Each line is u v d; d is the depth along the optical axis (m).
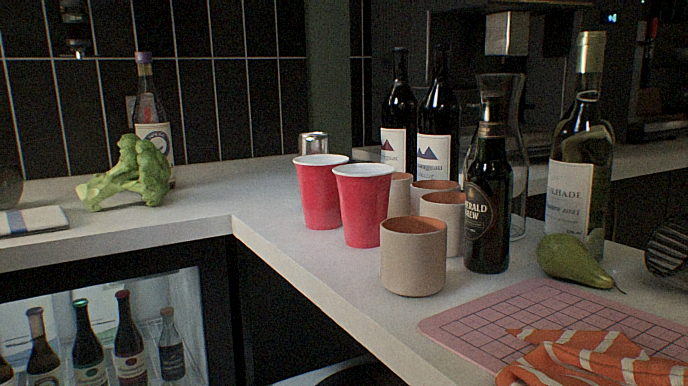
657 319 0.548
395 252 0.603
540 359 0.463
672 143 1.735
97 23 1.348
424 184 0.876
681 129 1.778
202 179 1.319
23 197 1.164
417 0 1.433
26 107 1.310
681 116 2.096
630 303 0.591
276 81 1.608
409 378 0.512
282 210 1.011
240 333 1.130
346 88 1.737
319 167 0.838
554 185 0.689
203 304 1.051
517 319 0.552
